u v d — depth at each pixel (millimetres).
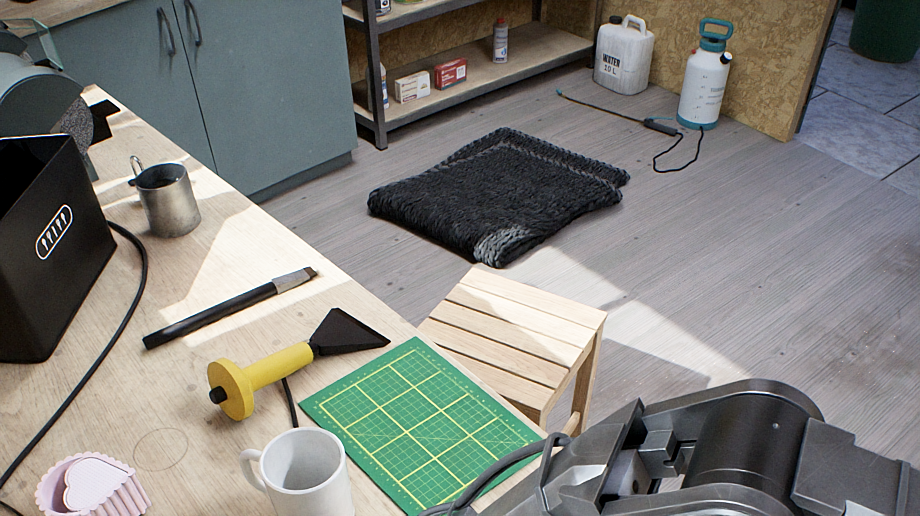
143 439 847
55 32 1873
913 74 3329
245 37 2229
